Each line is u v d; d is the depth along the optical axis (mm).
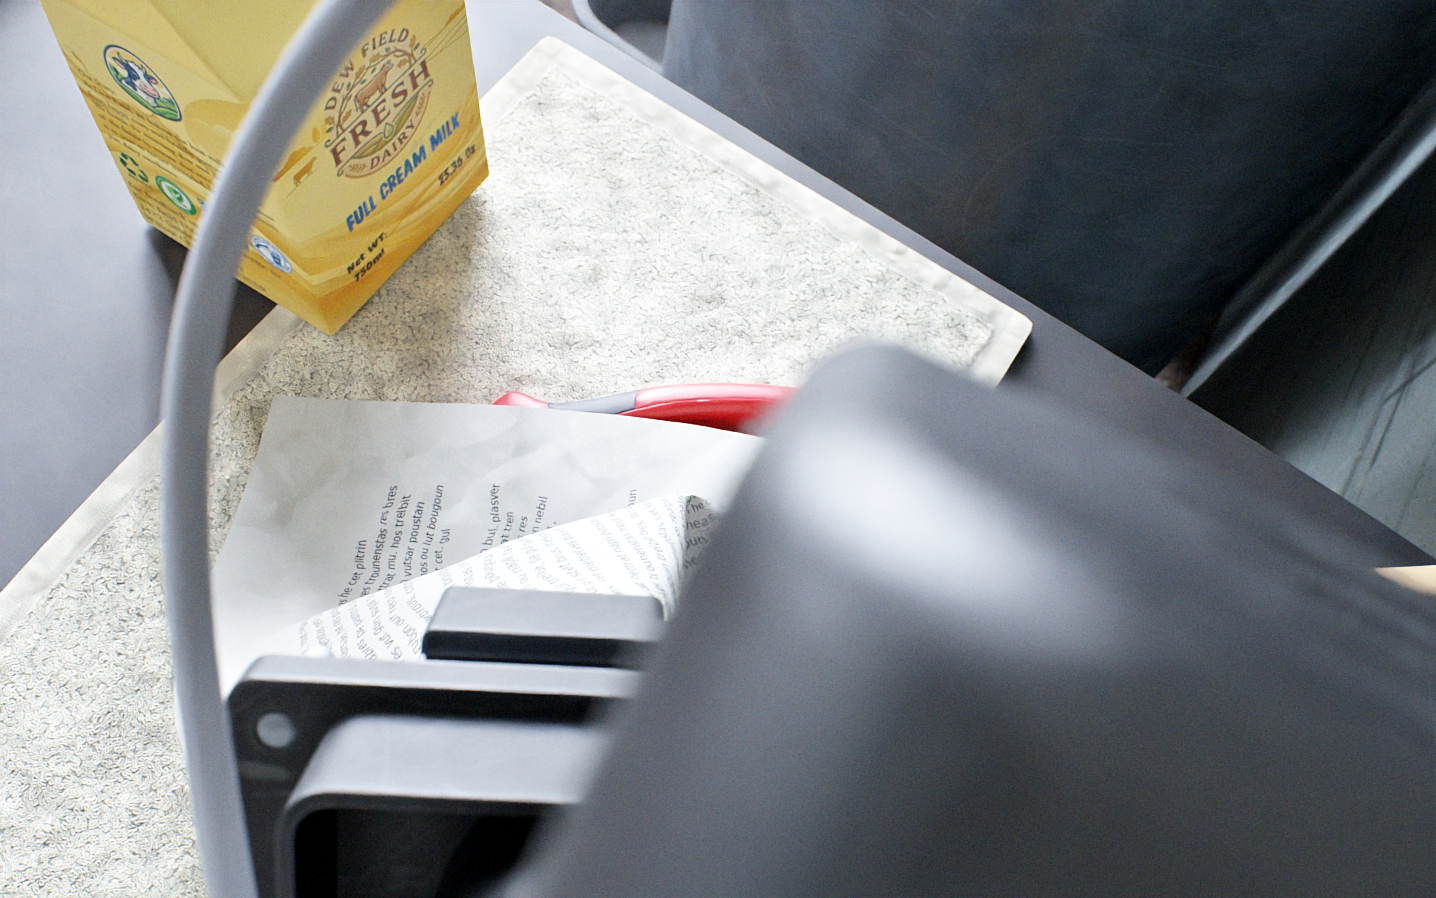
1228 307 1550
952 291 431
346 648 260
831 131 758
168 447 109
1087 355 432
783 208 436
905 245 441
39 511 359
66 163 409
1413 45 625
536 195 423
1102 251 765
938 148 718
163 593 350
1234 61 613
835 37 703
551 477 360
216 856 111
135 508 359
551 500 357
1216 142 671
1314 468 829
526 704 150
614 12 1590
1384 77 648
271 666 151
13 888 311
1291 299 1228
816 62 728
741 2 762
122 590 348
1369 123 702
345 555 346
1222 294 883
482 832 149
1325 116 666
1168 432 424
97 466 367
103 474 366
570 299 408
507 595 178
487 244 412
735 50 794
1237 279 867
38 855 316
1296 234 1407
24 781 323
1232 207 738
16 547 354
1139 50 614
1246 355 1269
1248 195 729
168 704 337
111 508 358
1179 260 786
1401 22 597
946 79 675
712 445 366
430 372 390
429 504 356
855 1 674
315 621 281
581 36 461
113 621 344
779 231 431
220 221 103
